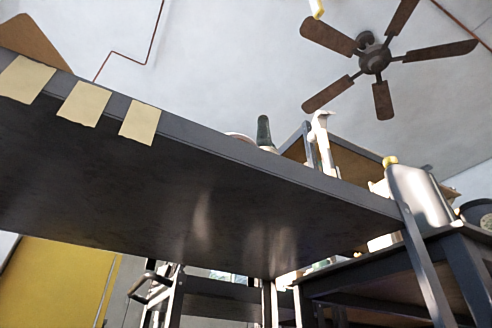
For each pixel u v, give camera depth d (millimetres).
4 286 1222
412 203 610
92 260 1440
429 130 2891
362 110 2705
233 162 359
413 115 2733
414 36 2100
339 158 1869
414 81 2419
